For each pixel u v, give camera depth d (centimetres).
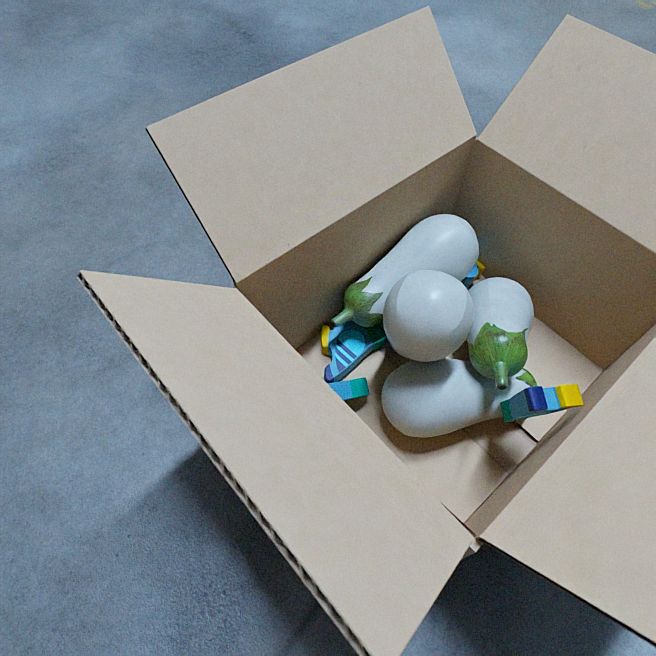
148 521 44.0
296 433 26.0
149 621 39.7
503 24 97.2
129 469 46.5
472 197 53.7
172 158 34.4
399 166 44.0
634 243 42.0
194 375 24.7
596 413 31.8
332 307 52.4
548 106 45.3
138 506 44.6
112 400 50.3
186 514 44.4
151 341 24.9
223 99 35.9
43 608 40.0
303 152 39.3
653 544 22.8
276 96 37.9
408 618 19.6
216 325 30.6
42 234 62.7
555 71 44.9
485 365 42.0
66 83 81.6
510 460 47.5
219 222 36.4
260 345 32.1
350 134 41.3
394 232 50.5
